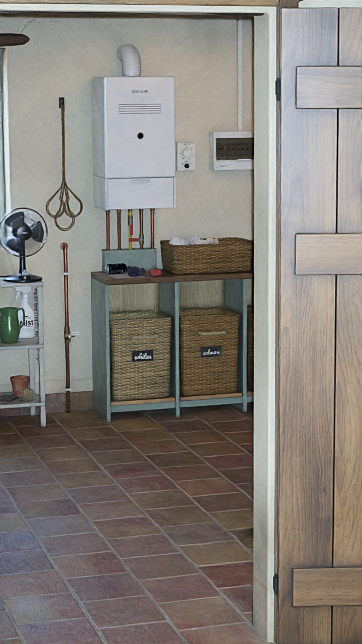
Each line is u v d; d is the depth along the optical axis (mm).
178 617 4888
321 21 4272
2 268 7855
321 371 4446
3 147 7929
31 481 6623
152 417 7921
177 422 7797
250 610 4950
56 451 7178
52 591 5153
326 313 4417
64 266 7917
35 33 7709
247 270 7941
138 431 7595
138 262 8002
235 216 8208
